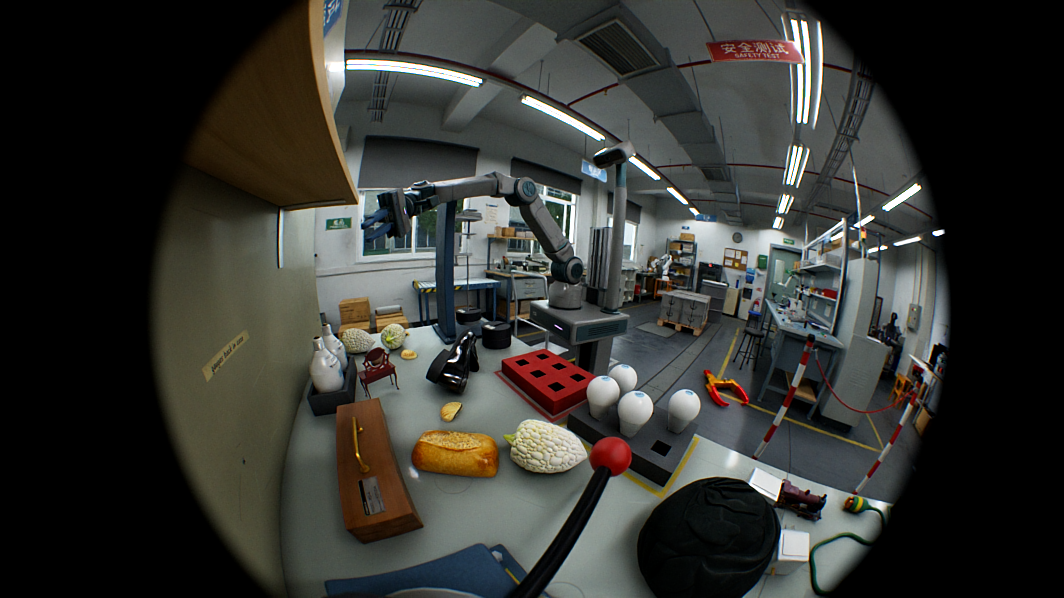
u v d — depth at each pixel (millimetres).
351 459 204
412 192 458
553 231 846
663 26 708
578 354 1216
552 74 1696
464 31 919
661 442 321
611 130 2919
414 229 2668
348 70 855
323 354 324
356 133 1658
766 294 4343
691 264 5633
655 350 2774
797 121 643
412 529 166
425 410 414
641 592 105
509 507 238
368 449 234
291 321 337
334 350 391
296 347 349
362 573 76
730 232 4921
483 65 1327
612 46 722
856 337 696
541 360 611
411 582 56
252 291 169
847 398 711
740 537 91
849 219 1144
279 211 240
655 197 6413
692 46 818
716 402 1600
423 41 912
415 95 1789
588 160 4250
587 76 1681
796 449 818
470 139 2694
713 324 4101
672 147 3022
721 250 5232
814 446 743
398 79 1370
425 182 497
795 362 1269
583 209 4484
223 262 83
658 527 148
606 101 2141
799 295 1749
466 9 647
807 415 1091
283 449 166
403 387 475
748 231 4496
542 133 3264
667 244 6537
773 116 1152
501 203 3330
